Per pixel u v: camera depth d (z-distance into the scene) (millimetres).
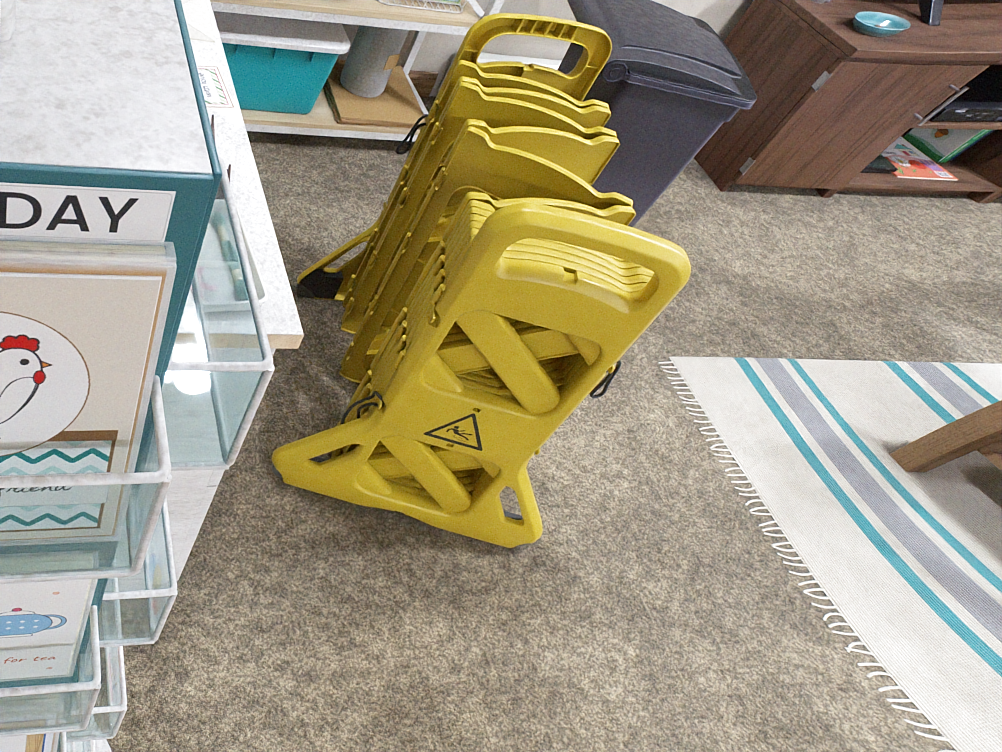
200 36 1339
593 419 1954
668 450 1930
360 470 1613
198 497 1235
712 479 1895
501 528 1628
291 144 2477
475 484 1618
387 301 1716
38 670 501
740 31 2672
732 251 2512
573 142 1469
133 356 281
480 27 1559
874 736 1567
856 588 1763
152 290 263
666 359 2137
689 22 2157
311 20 2308
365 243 2233
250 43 2181
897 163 2913
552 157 1492
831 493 1925
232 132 1185
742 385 2116
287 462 1629
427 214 1550
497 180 1441
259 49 2218
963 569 1853
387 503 1652
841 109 2497
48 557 415
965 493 2003
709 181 2757
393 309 1720
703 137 2071
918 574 1819
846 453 2020
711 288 2371
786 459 1971
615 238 1124
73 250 257
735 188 2757
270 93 2340
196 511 1267
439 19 2193
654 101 2011
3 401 285
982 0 2659
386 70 2434
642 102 2017
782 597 1717
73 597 428
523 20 1527
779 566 1767
